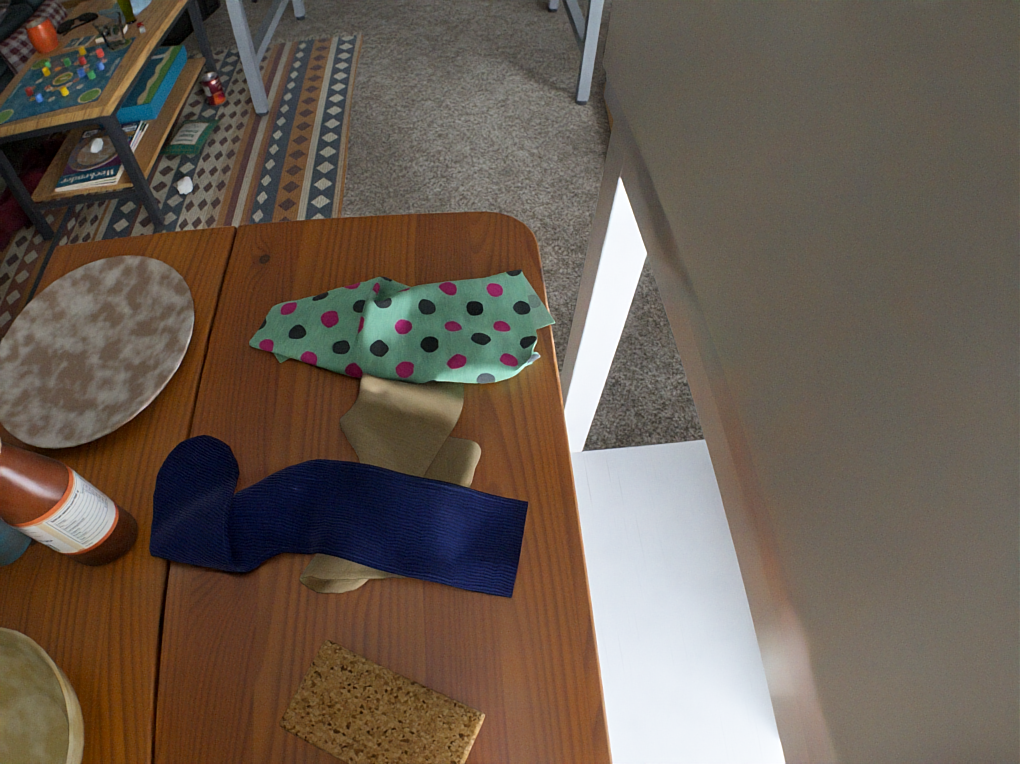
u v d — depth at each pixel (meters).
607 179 0.559
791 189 0.231
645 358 1.415
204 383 0.472
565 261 1.566
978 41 0.124
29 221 1.583
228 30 2.239
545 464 0.453
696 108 0.312
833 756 0.212
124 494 0.415
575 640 0.385
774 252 0.252
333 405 0.469
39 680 0.322
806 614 0.239
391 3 2.375
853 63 0.178
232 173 1.703
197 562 0.383
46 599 0.366
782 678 0.287
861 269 0.193
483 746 0.346
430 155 1.778
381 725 0.322
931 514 0.165
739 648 0.850
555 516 0.432
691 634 0.861
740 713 0.798
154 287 0.506
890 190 0.172
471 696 0.362
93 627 0.360
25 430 0.417
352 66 2.056
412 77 2.024
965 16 0.126
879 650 0.188
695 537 0.944
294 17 2.296
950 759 0.146
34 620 0.356
